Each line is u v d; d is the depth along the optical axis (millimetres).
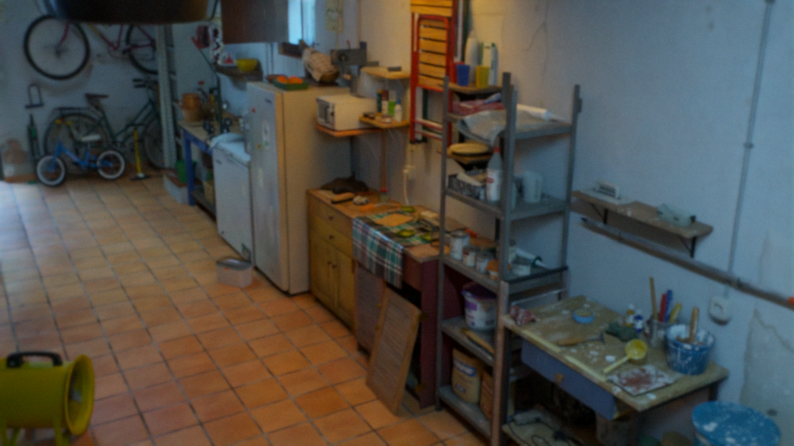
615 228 3325
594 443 3310
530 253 3745
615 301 3390
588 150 3402
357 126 4913
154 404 4139
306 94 5141
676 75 2927
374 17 4935
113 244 6544
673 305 3103
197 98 7308
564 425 3340
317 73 5219
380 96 4852
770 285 2688
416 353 4546
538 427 3422
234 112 7773
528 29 3637
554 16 3469
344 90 5284
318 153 5306
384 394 4164
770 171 2639
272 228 5440
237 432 3897
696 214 2938
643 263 3212
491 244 4009
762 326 2740
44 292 5554
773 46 2564
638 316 3160
